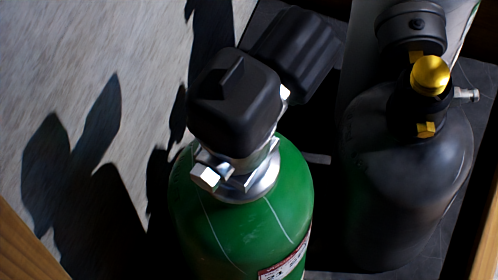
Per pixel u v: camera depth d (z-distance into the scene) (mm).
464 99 487
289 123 741
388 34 494
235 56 348
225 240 433
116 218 594
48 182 451
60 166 459
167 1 539
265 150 384
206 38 663
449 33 535
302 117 743
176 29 579
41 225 462
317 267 689
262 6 790
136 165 597
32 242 314
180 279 688
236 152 356
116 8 460
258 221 430
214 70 346
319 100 749
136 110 554
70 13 405
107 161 533
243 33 785
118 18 467
